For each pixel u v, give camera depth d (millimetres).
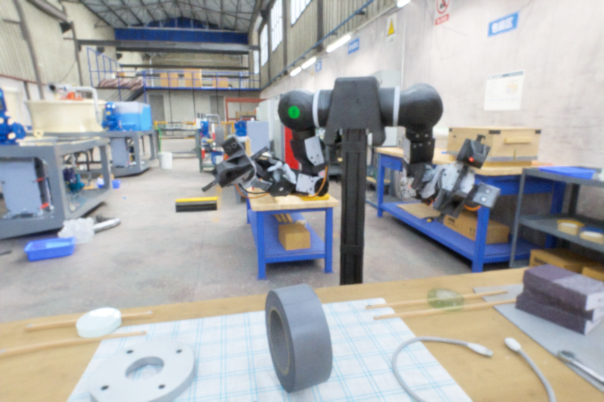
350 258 986
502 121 3194
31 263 2913
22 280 2614
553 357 535
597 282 597
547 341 566
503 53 3141
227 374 497
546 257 2300
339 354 538
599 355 543
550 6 2709
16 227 3469
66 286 2510
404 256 3028
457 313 653
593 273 2051
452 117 3893
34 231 3508
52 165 3414
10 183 3503
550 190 2628
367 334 587
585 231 2208
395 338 576
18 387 488
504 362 522
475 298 706
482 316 642
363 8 5781
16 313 2183
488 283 769
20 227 3476
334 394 461
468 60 3594
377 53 5683
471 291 735
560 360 527
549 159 2745
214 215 4312
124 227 3860
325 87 8653
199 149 7491
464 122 3703
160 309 669
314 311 438
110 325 583
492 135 2424
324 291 733
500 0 3152
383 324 615
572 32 2555
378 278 2615
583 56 2483
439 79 4093
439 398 453
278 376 483
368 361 523
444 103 4022
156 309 669
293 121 927
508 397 458
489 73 3319
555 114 2678
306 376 421
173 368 484
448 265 2848
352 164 928
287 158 4947
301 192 969
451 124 3916
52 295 2385
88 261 2948
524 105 2949
